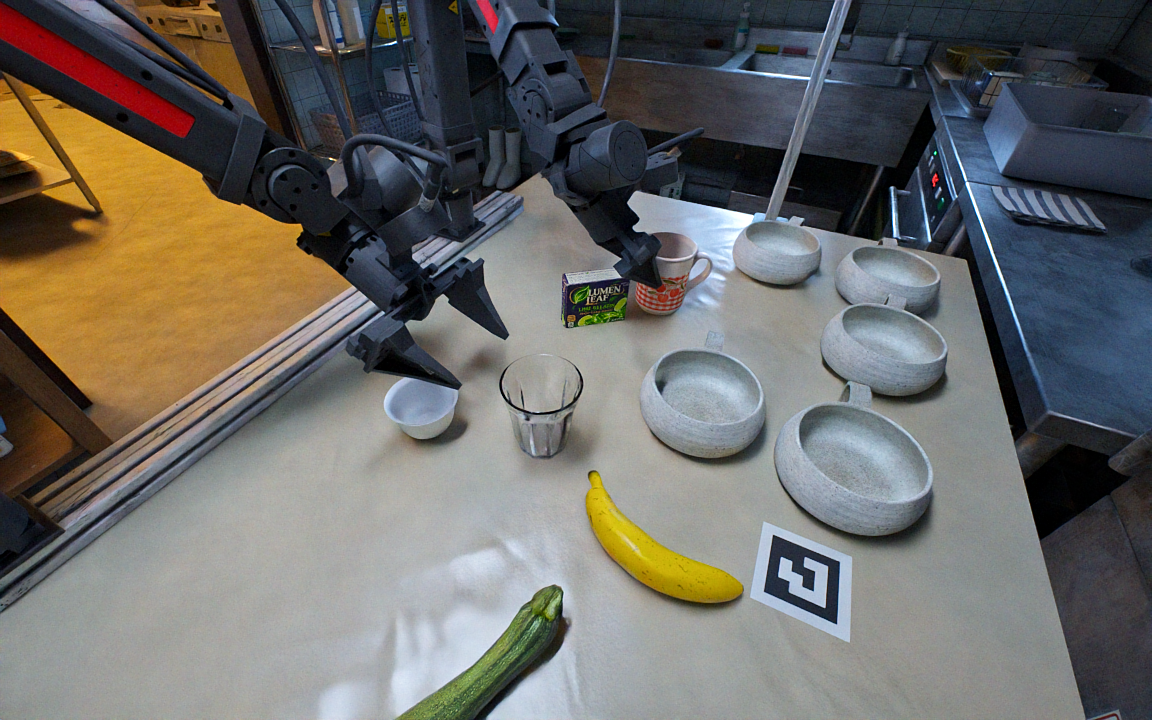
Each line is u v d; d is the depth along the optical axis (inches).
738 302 27.35
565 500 17.71
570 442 19.73
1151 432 18.50
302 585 15.33
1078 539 23.18
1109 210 38.59
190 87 12.24
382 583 15.40
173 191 115.00
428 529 16.80
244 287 84.53
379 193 16.86
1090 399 22.73
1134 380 23.74
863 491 17.77
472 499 17.70
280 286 84.87
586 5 101.37
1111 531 21.59
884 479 18.07
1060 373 24.07
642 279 23.74
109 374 67.78
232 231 100.11
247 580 15.43
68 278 86.17
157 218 104.26
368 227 17.25
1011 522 17.21
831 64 84.22
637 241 21.87
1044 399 22.79
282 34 70.36
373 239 17.27
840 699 13.17
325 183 15.41
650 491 18.03
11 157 98.95
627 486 18.18
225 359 70.37
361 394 21.65
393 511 17.31
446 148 25.83
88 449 48.17
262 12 67.06
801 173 101.71
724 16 91.69
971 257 46.45
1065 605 22.64
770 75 74.52
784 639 14.28
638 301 26.44
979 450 19.61
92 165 127.04
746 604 15.02
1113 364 24.61
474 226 30.87
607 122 19.87
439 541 16.47
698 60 93.05
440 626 14.46
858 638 14.32
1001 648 14.16
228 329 75.64
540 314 26.31
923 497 15.42
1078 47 69.50
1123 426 21.49
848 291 26.42
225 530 16.70
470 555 16.12
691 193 115.13
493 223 32.70
